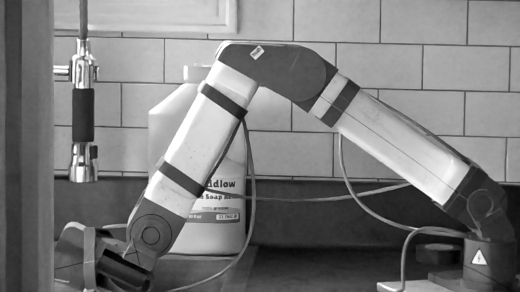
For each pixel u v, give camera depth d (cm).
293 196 208.8
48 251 73.4
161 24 207.9
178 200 166.4
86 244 166.8
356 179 210.5
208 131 166.7
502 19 207.1
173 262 199.5
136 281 167.8
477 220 168.1
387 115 167.9
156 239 166.0
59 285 200.6
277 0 208.5
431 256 198.4
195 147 166.7
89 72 193.5
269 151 210.7
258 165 211.0
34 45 70.4
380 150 168.2
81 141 194.0
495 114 208.5
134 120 211.3
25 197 71.2
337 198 186.0
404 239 208.6
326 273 190.6
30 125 70.8
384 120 167.9
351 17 208.1
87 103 193.6
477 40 207.6
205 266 199.4
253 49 163.9
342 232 209.0
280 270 192.2
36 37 70.4
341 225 208.9
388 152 168.3
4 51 70.6
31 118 70.8
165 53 210.0
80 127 193.7
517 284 171.6
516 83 207.9
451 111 208.8
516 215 207.4
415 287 176.5
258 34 209.1
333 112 166.3
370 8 207.9
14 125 71.5
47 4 72.1
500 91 208.2
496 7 207.0
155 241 166.0
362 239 208.9
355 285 182.9
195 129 166.5
